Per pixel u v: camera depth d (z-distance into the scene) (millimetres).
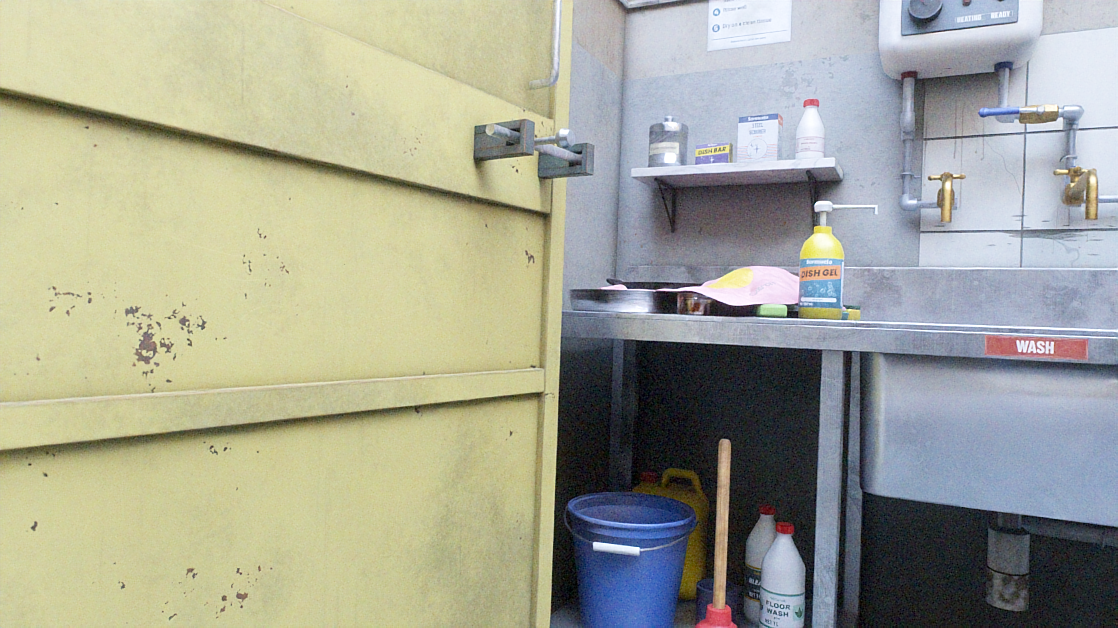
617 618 1492
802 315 1300
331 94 888
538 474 1266
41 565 660
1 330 631
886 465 1238
